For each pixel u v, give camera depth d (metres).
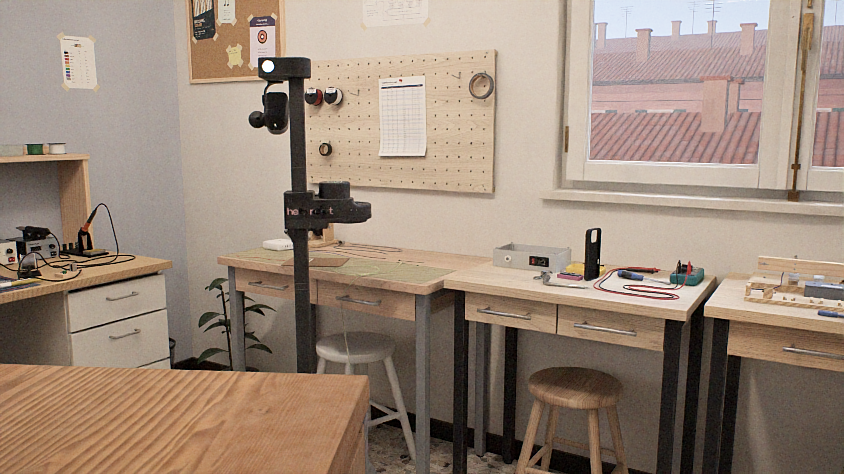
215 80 3.087
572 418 2.422
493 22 2.367
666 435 1.799
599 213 2.267
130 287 2.371
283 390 0.649
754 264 2.041
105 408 0.605
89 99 2.869
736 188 2.106
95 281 2.232
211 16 3.050
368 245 2.738
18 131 2.628
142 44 3.063
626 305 1.777
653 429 2.274
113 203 3.010
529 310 1.958
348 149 2.739
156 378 0.679
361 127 2.691
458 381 2.117
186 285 3.397
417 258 2.481
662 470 1.818
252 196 3.091
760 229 2.019
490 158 2.418
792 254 1.983
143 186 3.134
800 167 1.954
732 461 2.154
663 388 1.786
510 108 2.380
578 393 2.031
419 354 2.132
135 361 2.414
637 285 1.966
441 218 2.588
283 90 2.907
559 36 2.267
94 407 0.607
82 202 2.694
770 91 1.978
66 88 2.778
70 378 0.678
